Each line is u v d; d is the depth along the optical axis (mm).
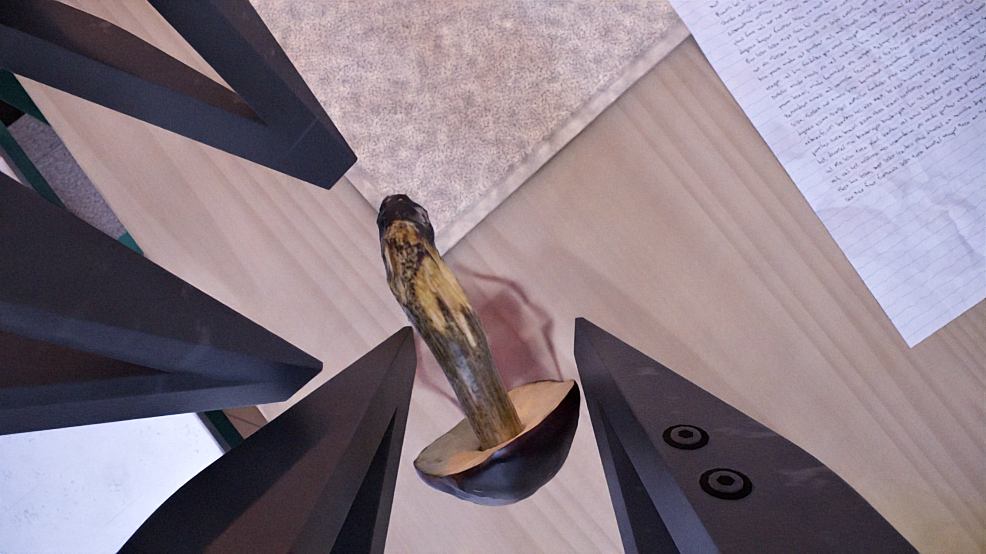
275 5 434
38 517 453
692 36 431
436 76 426
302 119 135
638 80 428
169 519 78
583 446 399
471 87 425
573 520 394
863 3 432
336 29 431
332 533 87
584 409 402
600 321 408
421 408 403
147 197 423
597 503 395
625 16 429
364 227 418
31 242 69
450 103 424
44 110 432
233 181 424
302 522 77
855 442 397
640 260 413
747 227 414
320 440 94
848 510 73
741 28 429
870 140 419
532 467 116
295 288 414
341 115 424
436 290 133
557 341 407
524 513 395
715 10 428
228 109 135
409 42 429
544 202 418
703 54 429
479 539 393
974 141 419
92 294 72
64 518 452
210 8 122
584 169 421
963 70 425
